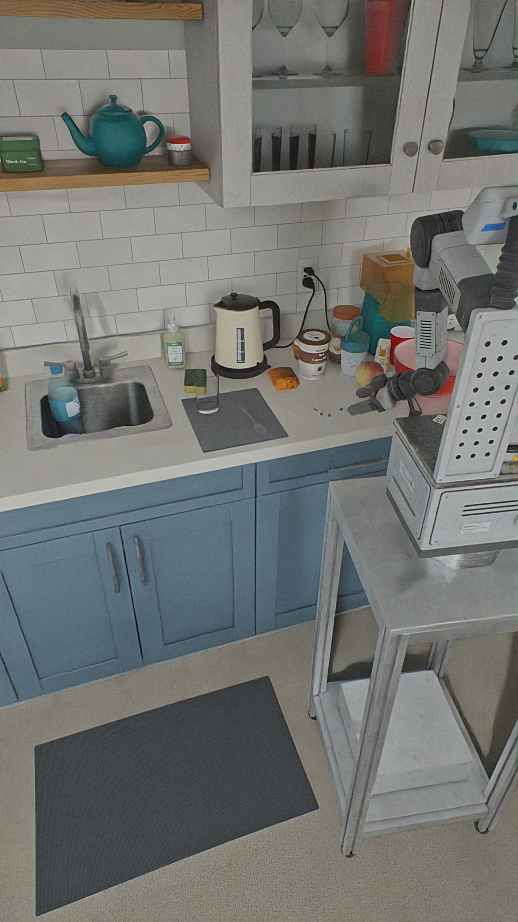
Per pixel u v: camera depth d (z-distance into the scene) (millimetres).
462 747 1589
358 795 1398
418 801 1576
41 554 1547
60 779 1754
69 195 1625
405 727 1629
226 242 1832
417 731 1621
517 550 1201
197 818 1671
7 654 1713
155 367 1898
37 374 1853
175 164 1518
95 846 1618
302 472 1687
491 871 1588
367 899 1535
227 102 1337
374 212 1932
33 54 1437
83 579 1653
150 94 1554
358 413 1554
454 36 1414
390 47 1478
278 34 1561
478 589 1118
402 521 1177
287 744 1838
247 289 1941
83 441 1559
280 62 1597
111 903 1525
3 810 1696
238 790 1730
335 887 1554
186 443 1561
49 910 1510
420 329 1342
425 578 1138
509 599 1100
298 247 1916
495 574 1148
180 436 1587
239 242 1845
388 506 1304
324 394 1770
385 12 1433
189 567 1760
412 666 2068
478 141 1710
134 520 1581
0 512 1435
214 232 1804
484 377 881
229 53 1287
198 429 1605
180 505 1602
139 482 1480
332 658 2089
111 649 1856
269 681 2007
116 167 1493
